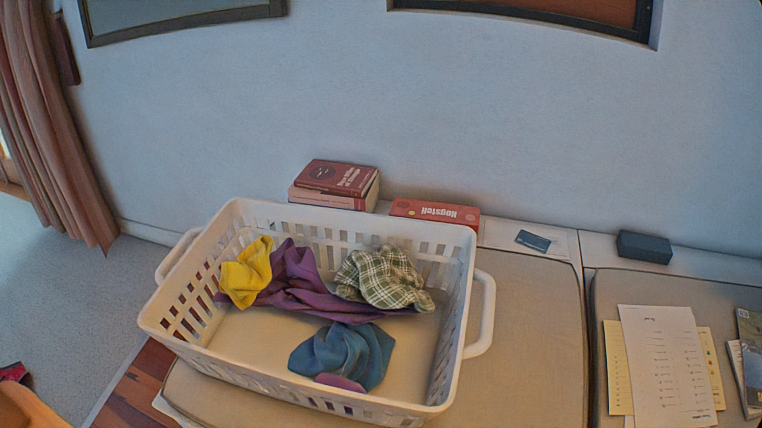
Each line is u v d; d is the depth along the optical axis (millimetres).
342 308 627
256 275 612
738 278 709
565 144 825
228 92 1030
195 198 1350
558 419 519
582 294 772
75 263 1519
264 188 1209
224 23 900
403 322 705
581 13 700
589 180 853
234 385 614
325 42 863
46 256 1562
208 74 1011
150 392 1036
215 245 713
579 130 792
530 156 875
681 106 651
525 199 948
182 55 995
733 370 478
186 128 1160
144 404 999
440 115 891
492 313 516
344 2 790
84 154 1396
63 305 1312
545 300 718
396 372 623
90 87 1187
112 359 1125
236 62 963
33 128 1216
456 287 669
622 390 529
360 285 579
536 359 617
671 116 676
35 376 1018
